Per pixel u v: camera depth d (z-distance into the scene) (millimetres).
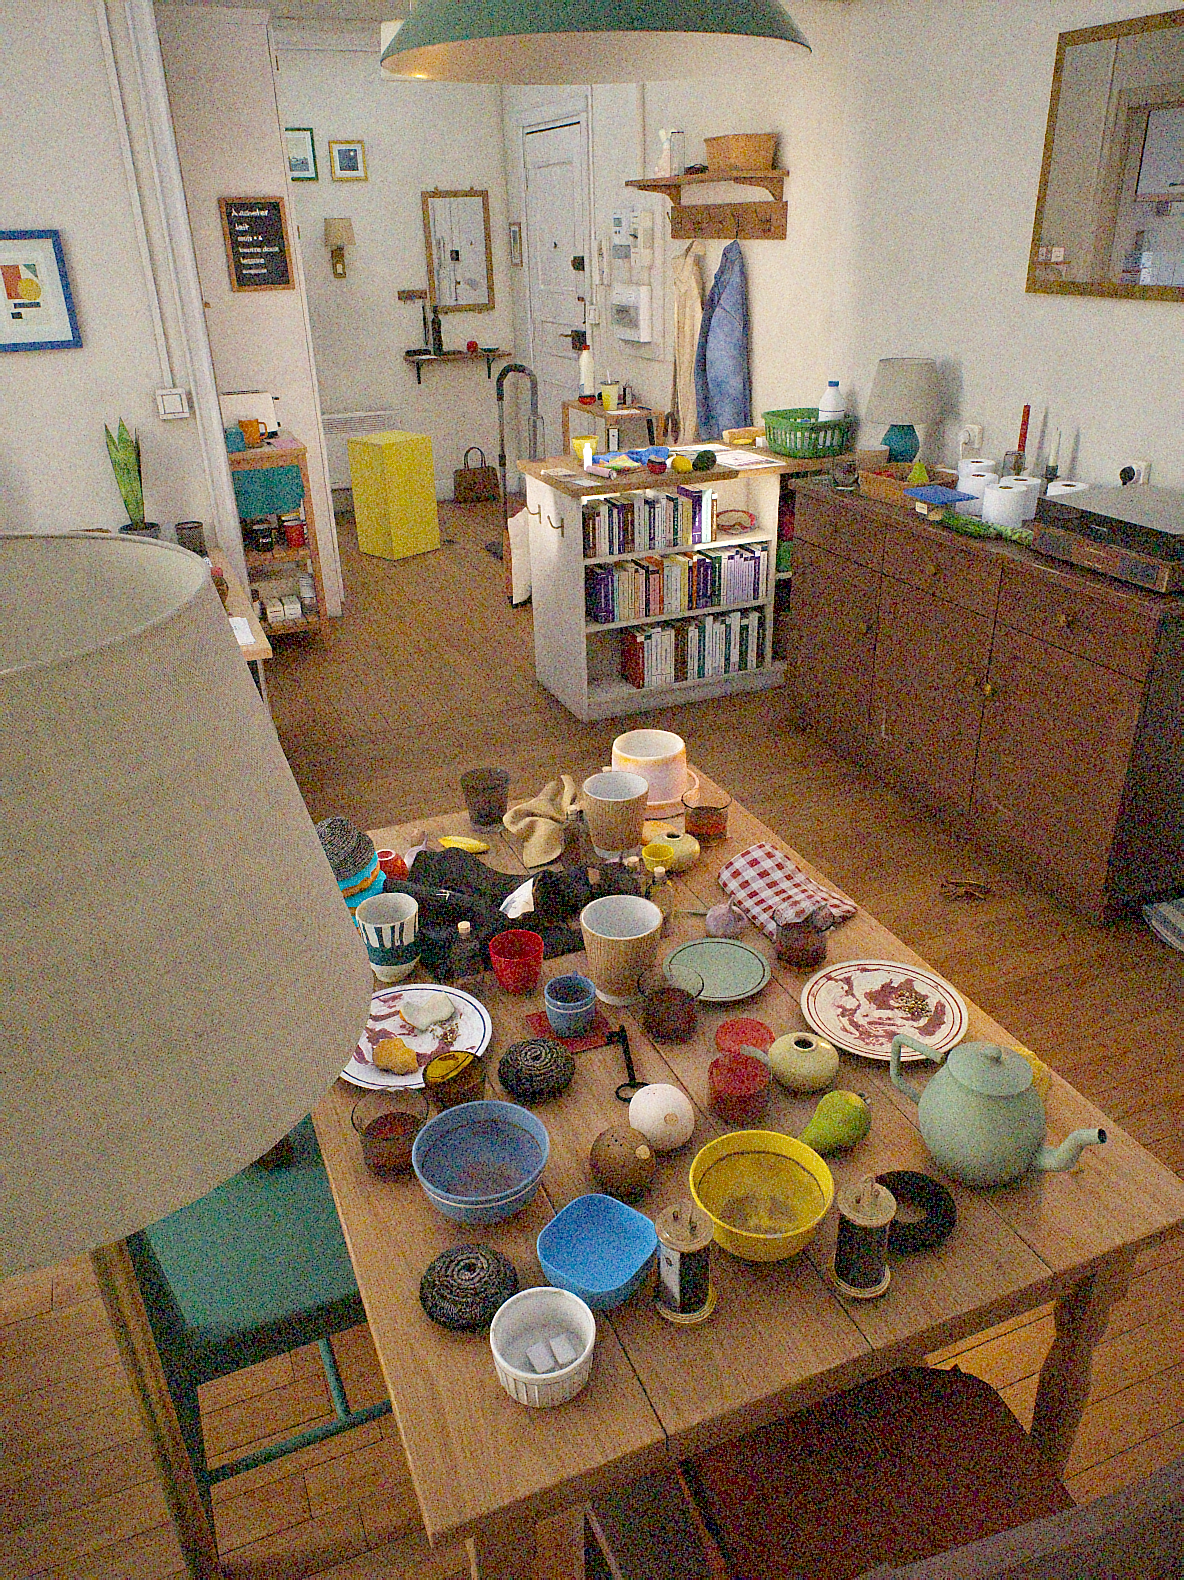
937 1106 1158
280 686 4574
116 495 3444
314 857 611
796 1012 1429
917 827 3404
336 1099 1308
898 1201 1153
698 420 4941
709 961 1517
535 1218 1145
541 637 4414
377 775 3816
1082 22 2937
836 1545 1042
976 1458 1111
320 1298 1419
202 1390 1814
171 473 3478
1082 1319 1229
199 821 510
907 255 3722
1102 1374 1801
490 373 7331
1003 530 2995
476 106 6681
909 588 3294
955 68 3371
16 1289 1996
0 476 3307
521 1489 901
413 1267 1095
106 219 3154
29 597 665
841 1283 1052
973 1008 1428
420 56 1076
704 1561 1131
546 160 6280
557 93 5978
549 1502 913
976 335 3503
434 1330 1032
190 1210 1551
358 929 1586
